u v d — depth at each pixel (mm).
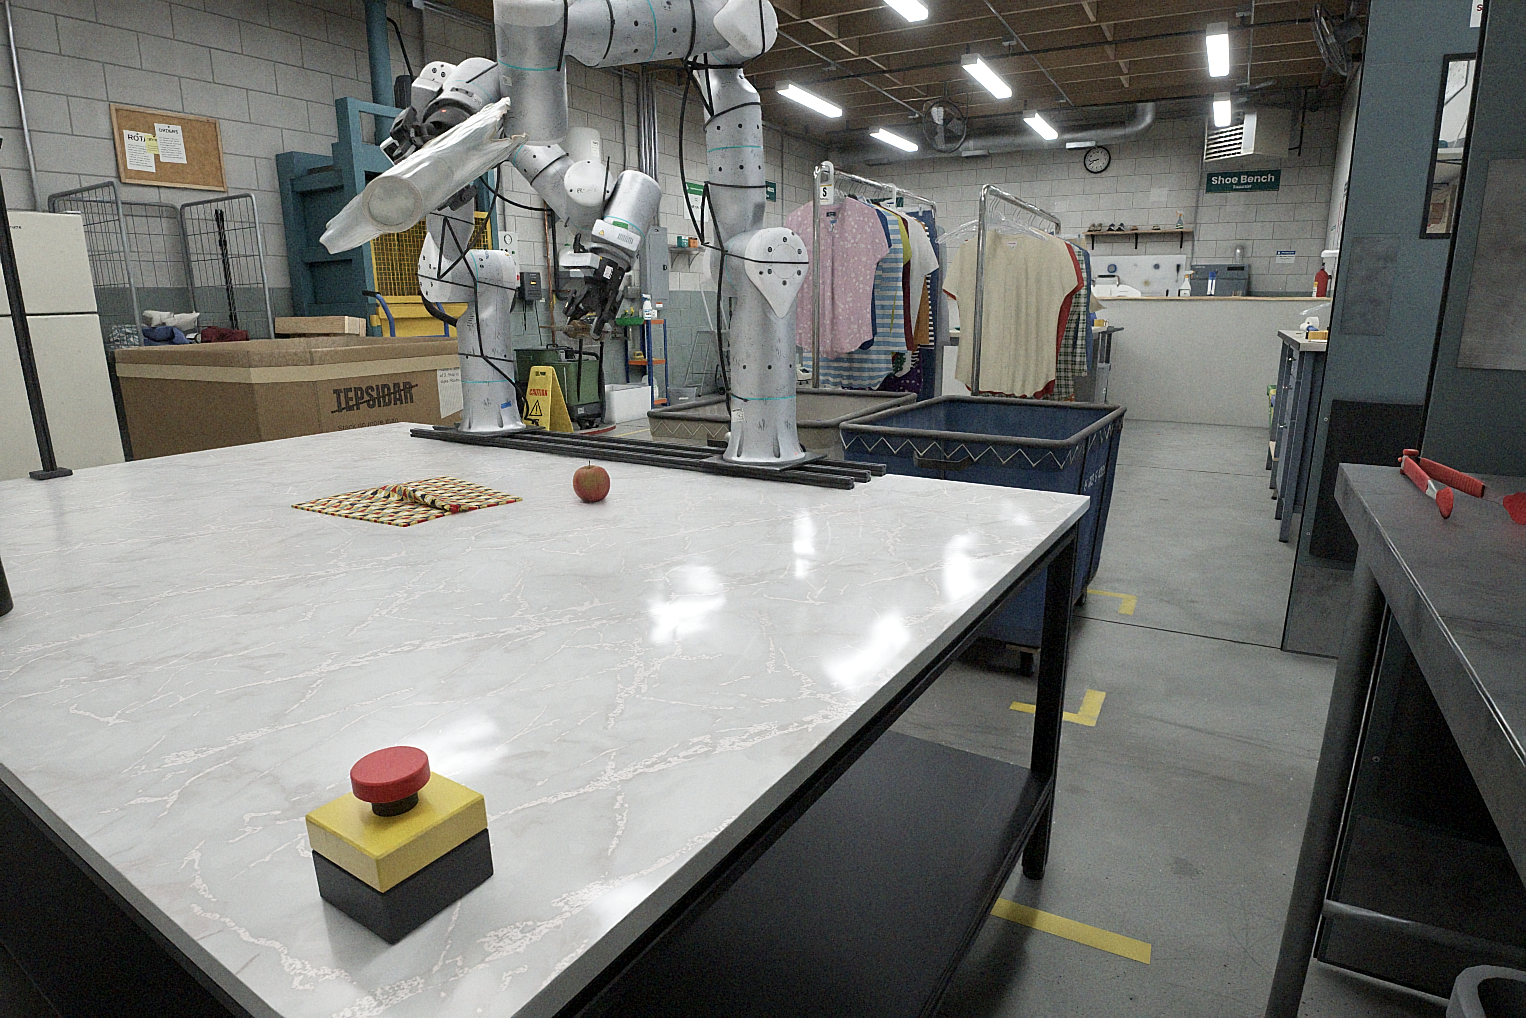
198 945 415
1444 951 1203
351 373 2698
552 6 1152
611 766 584
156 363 2810
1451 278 1035
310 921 432
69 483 1568
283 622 854
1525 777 353
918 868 1235
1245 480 5031
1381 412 2199
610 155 7998
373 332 5107
